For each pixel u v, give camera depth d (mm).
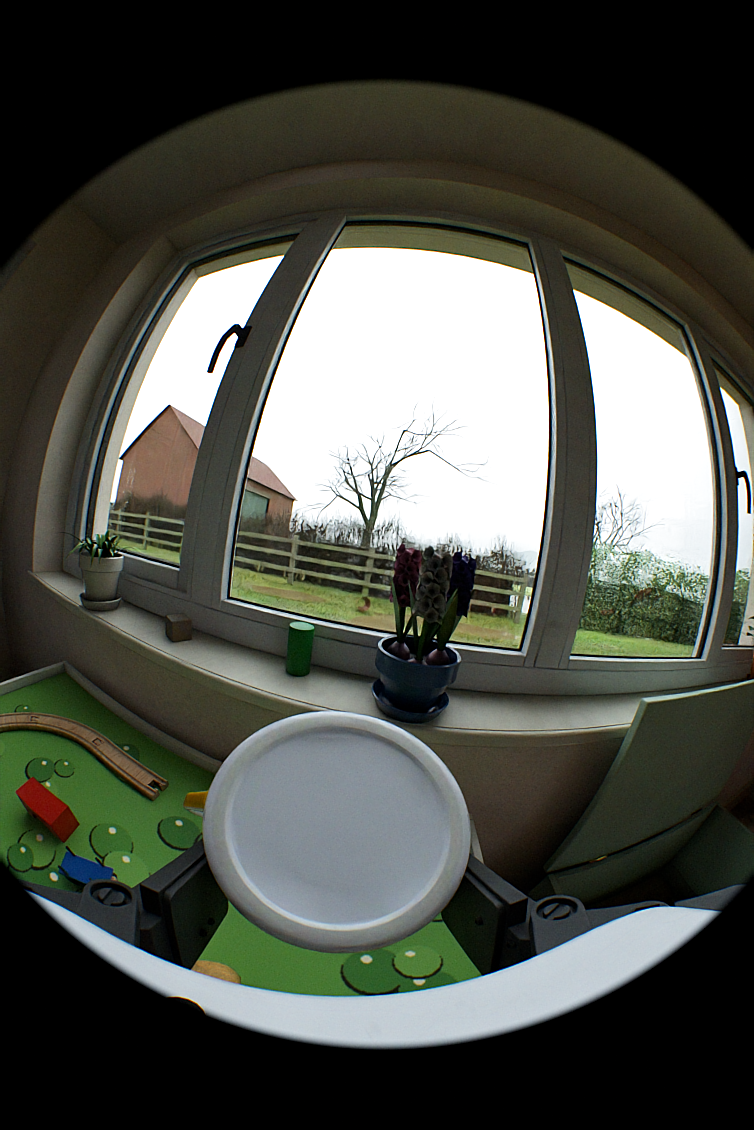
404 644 379
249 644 450
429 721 328
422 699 318
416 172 258
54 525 445
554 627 416
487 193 272
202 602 453
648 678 404
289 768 64
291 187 283
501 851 325
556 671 419
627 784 247
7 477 389
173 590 459
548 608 417
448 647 386
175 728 349
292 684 366
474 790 321
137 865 100
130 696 355
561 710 365
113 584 405
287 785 59
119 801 166
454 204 341
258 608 455
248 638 450
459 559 368
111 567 389
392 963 76
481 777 319
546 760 312
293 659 390
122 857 97
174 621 379
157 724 353
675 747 240
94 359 399
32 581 365
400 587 373
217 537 447
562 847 261
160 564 480
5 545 402
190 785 258
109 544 380
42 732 166
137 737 294
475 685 429
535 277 396
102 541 408
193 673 326
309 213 394
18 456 381
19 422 372
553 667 419
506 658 425
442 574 301
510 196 260
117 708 312
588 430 395
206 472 443
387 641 390
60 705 242
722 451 358
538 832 318
